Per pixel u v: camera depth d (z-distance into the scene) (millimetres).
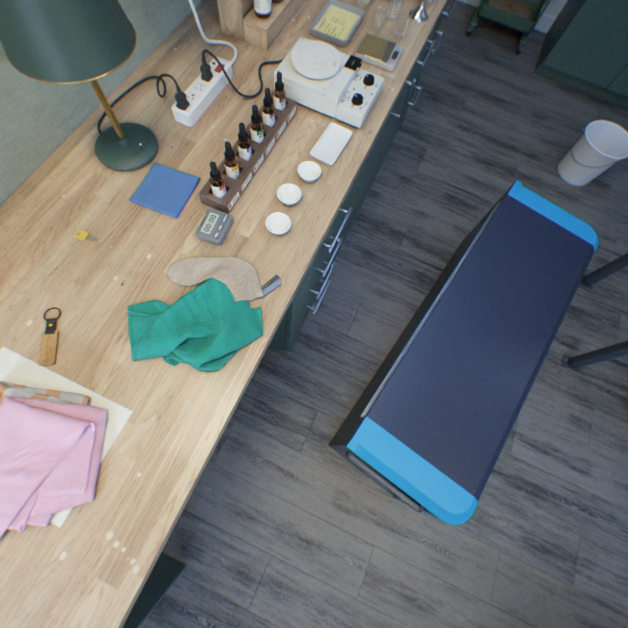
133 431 670
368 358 1690
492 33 2663
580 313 1876
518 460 1583
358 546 1413
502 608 1381
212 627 1285
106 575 589
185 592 1314
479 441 1118
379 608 1348
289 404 1584
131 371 708
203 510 1412
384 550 1417
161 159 897
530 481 1556
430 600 1370
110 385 695
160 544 611
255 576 1350
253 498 1441
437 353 1209
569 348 1799
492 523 1484
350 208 1025
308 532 1416
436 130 2258
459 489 1061
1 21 552
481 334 1248
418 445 1098
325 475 1494
